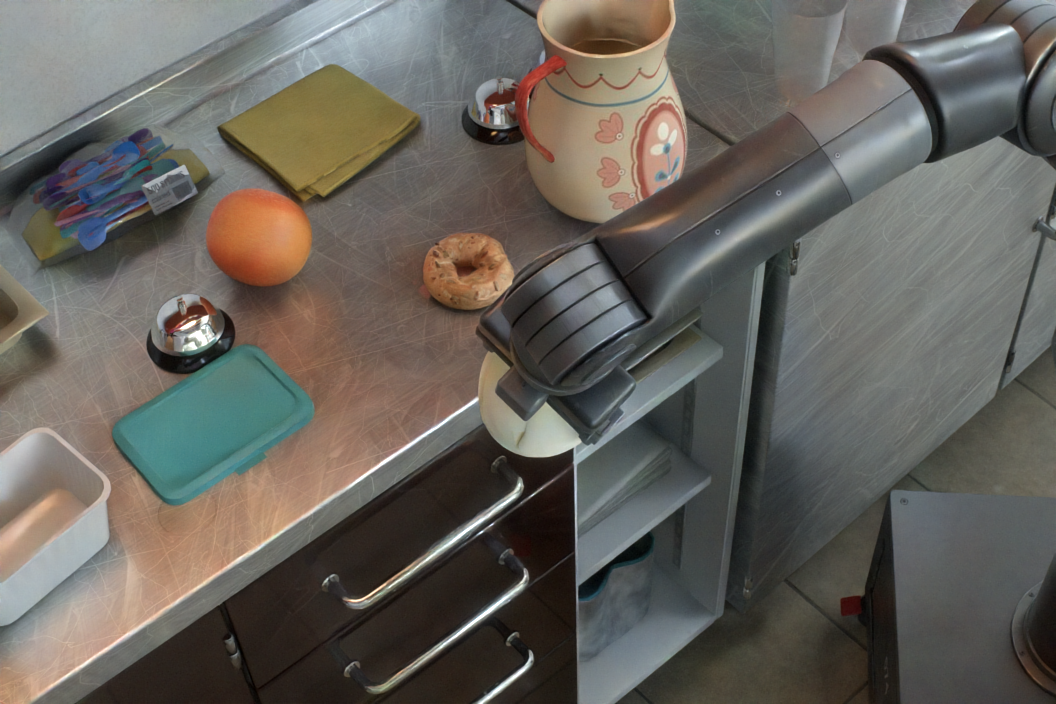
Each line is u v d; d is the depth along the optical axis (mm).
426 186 1522
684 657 2220
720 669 2203
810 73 1618
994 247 1987
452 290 1388
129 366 1379
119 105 1563
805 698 2161
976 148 1764
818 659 2204
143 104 1582
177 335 1353
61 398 1356
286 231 1375
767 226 935
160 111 1604
